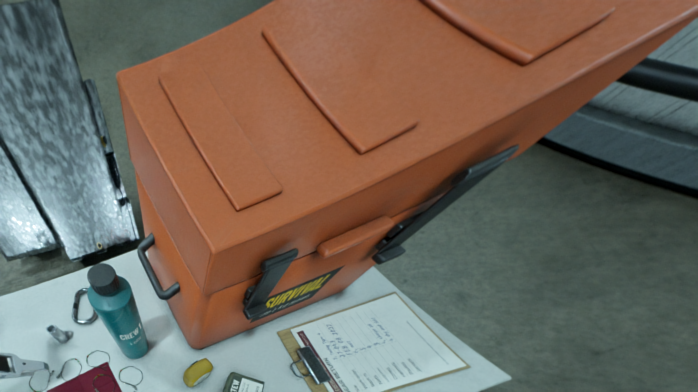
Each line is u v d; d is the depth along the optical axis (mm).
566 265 1534
